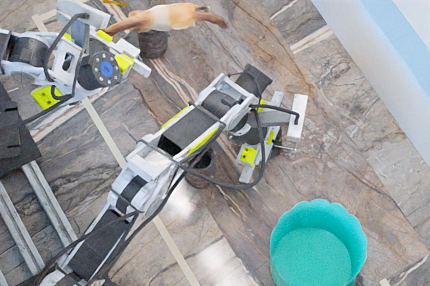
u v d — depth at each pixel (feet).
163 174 6.147
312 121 7.547
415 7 6.484
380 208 7.286
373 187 7.349
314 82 7.679
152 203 6.235
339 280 7.063
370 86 7.675
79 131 7.483
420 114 7.141
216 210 7.256
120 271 7.069
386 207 7.290
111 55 6.047
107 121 7.519
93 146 7.438
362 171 7.397
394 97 7.399
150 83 7.646
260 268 7.093
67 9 5.973
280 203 7.287
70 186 7.311
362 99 7.631
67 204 7.256
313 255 7.125
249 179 7.355
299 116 6.584
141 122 7.521
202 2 7.933
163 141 6.371
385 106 7.611
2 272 7.050
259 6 7.929
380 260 7.133
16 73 5.968
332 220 7.057
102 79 5.966
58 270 6.330
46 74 5.856
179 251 7.134
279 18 7.893
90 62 5.934
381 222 7.245
